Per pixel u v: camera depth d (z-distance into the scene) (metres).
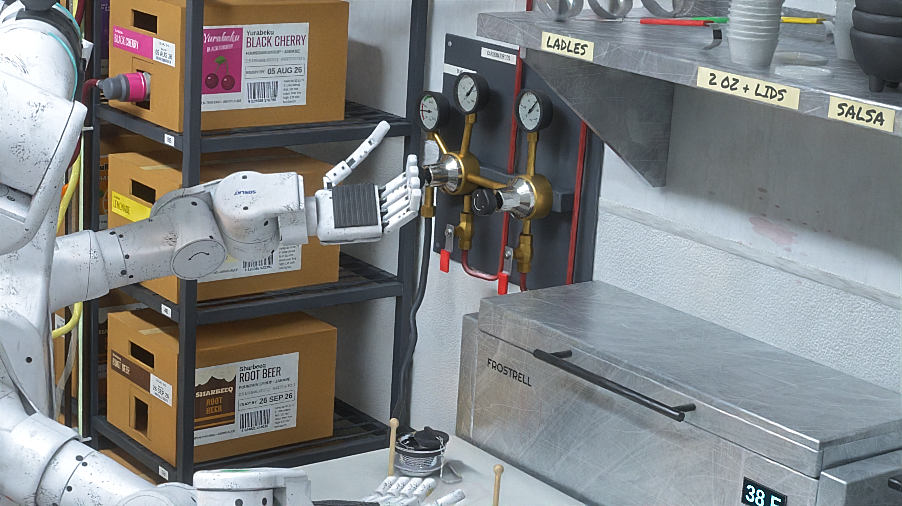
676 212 2.445
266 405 2.885
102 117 2.851
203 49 2.663
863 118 1.781
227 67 2.696
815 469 1.905
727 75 1.927
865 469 1.914
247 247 2.306
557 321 2.269
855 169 2.180
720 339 2.234
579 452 2.227
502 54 2.698
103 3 2.928
